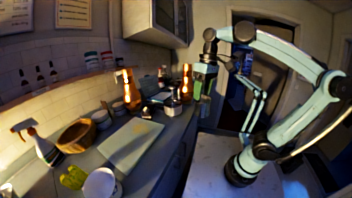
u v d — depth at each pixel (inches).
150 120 17.94
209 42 8.15
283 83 39.53
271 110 52.89
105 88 20.26
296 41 16.53
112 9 13.50
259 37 5.06
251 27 4.47
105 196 4.57
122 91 26.21
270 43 4.56
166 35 23.83
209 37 7.78
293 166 17.41
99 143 11.26
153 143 12.47
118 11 15.33
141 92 34.61
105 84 20.01
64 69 9.33
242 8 22.59
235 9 24.51
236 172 9.94
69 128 9.65
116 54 20.67
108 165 8.25
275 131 5.93
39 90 3.94
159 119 18.26
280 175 21.47
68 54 9.16
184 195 9.34
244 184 8.13
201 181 11.18
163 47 42.65
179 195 26.14
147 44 31.33
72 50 9.64
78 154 8.32
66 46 8.15
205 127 65.21
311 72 2.46
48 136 7.02
